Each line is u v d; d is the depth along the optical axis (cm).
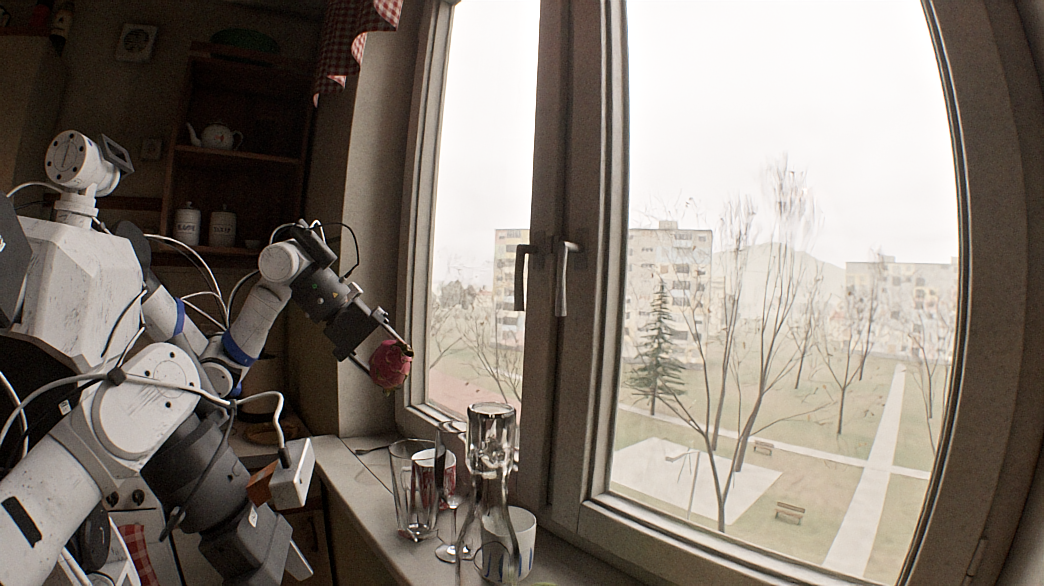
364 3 66.5
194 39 122.0
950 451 25.7
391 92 108.1
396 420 109.8
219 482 29.4
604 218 60.0
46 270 27.4
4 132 64.0
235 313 145.3
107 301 37.5
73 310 30.7
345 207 103.3
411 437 108.3
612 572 56.7
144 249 57.9
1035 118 19.6
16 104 65.1
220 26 127.7
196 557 90.9
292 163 135.3
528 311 70.2
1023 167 21.4
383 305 111.9
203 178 132.3
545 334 67.1
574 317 62.5
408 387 106.8
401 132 111.3
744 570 41.1
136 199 116.9
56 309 28.7
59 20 76.3
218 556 28.2
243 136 140.3
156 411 25.3
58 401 20.6
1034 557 14.8
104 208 109.0
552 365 67.6
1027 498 20.0
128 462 22.0
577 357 61.9
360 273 107.2
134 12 103.0
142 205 118.7
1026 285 21.0
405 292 105.3
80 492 18.7
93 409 20.6
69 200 34.7
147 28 106.4
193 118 126.5
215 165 130.4
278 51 130.5
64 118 93.6
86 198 36.6
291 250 65.5
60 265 28.9
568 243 58.8
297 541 111.9
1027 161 21.0
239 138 139.4
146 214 120.1
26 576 12.2
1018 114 21.0
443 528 67.9
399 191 112.6
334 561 121.1
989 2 20.4
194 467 27.9
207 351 67.3
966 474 24.1
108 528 41.2
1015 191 21.3
